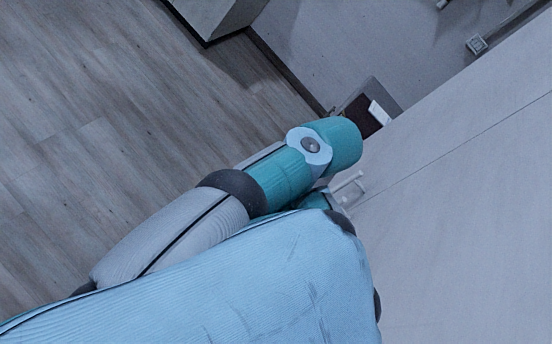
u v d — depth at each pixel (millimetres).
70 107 1773
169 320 66
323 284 86
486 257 279
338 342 87
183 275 74
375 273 395
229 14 2295
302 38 2691
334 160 136
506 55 686
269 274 80
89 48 1987
